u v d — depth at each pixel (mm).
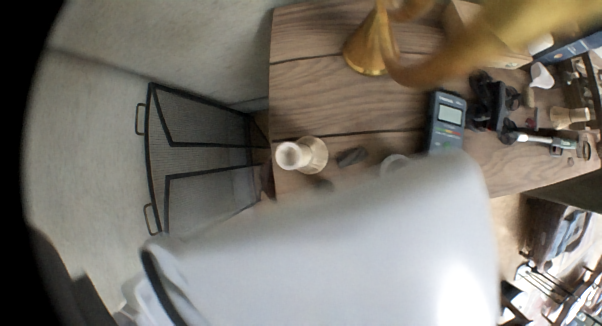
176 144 352
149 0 106
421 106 312
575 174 347
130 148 302
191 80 491
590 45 136
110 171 221
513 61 262
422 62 57
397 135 315
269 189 897
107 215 193
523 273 1252
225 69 509
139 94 315
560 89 323
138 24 136
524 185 336
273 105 302
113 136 230
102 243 153
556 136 318
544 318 1436
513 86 316
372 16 193
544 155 334
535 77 292
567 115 278
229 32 332
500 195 334
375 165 317
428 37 302
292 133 307
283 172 312
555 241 888
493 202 1182
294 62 297
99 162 180
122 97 244
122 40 134
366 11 293
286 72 297
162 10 153
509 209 1196
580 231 917
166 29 209
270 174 950
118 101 231
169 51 286
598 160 354
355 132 314
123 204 261
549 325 1506
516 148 328
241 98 835
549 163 336
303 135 308
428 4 59
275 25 287
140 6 101
